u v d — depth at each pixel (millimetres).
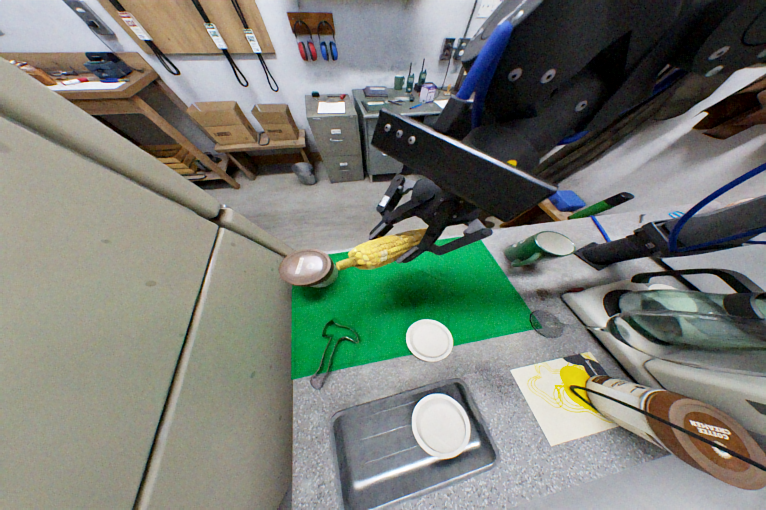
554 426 258
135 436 124
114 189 144
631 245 341
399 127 99
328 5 1043
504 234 456
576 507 224
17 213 100
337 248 1425
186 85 1276
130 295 139
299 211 1639
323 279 294
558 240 356
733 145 699
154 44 1050
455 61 1395
